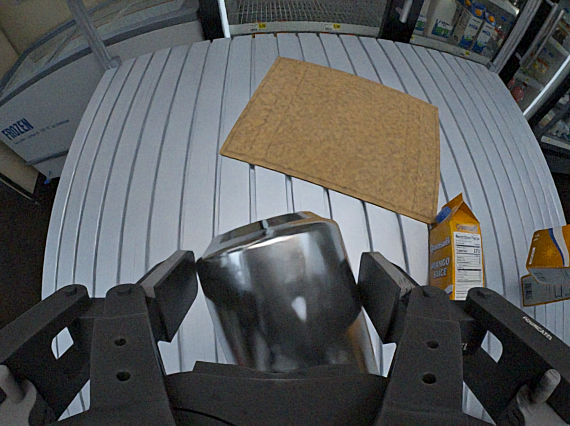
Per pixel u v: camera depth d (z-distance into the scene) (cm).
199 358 31.4
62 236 37.9
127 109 48.6
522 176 41.6
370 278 9.2
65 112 83.1
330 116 45.3
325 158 42.0
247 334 8.0
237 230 9.2
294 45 54.9
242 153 42.5
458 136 44.9
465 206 32.3
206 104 47.6
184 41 67.6
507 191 40.1
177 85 51.4
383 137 43.6
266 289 8.0
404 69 52.3
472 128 46.0
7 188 140.5
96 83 74.5
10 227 126.2
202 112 46.8
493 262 35.0
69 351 5.1
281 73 50.0
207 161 42.6
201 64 52.8
